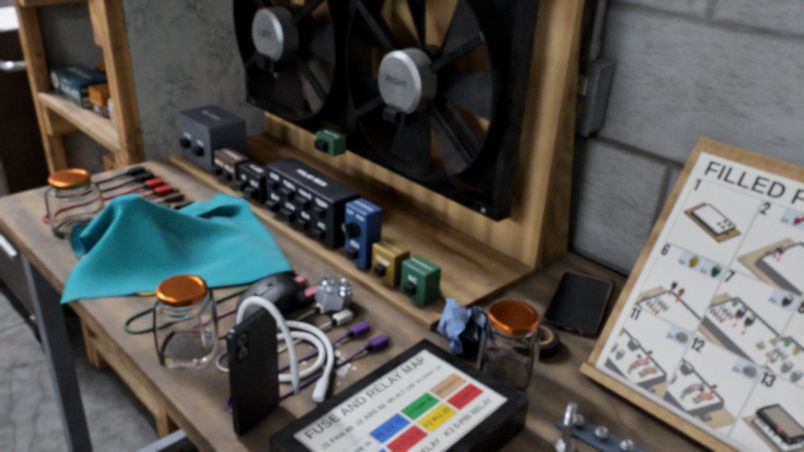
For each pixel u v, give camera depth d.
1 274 2.423
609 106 1.110
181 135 1.457
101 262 1.080
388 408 0.799
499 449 0.811
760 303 0.820
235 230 1.203
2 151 1.944
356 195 1.156
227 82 1.600
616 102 1.099
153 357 0.933
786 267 0.811
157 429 2.027
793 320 0.798
